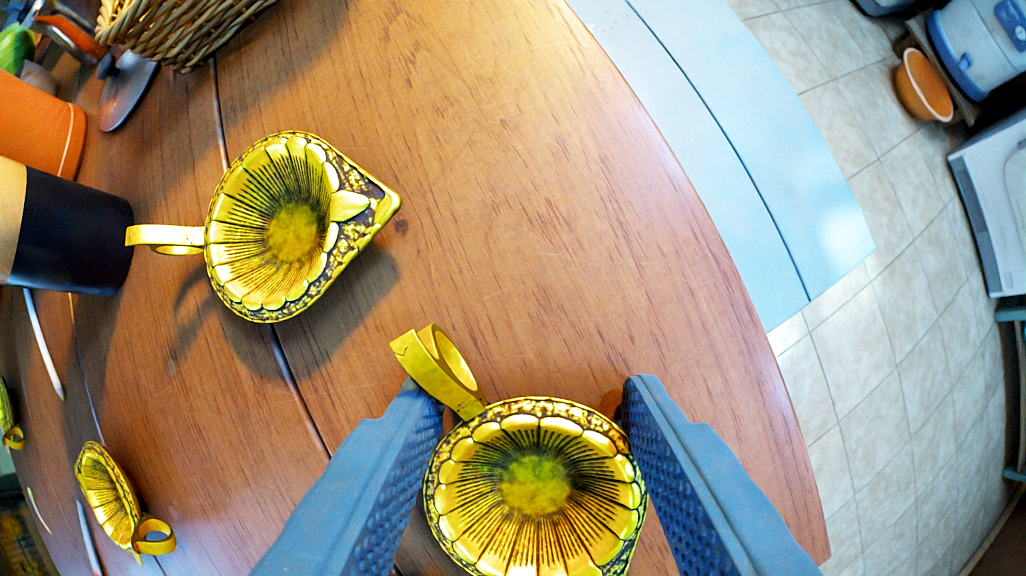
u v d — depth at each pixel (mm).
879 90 935
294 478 160
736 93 486
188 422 166
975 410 783
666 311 160
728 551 57
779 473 148
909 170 902
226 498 161
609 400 157
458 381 126
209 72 189
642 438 119
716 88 488
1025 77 476
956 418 794
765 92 484
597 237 164
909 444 810
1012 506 612
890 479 804
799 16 977
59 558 160
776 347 884
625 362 158
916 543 747
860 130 926
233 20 174
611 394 157
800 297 453
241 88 185
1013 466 693
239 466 162
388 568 76
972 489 734
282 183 166
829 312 882
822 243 457
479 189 169
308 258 167
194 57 175
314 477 160
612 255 163
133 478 165
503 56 175
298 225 169
